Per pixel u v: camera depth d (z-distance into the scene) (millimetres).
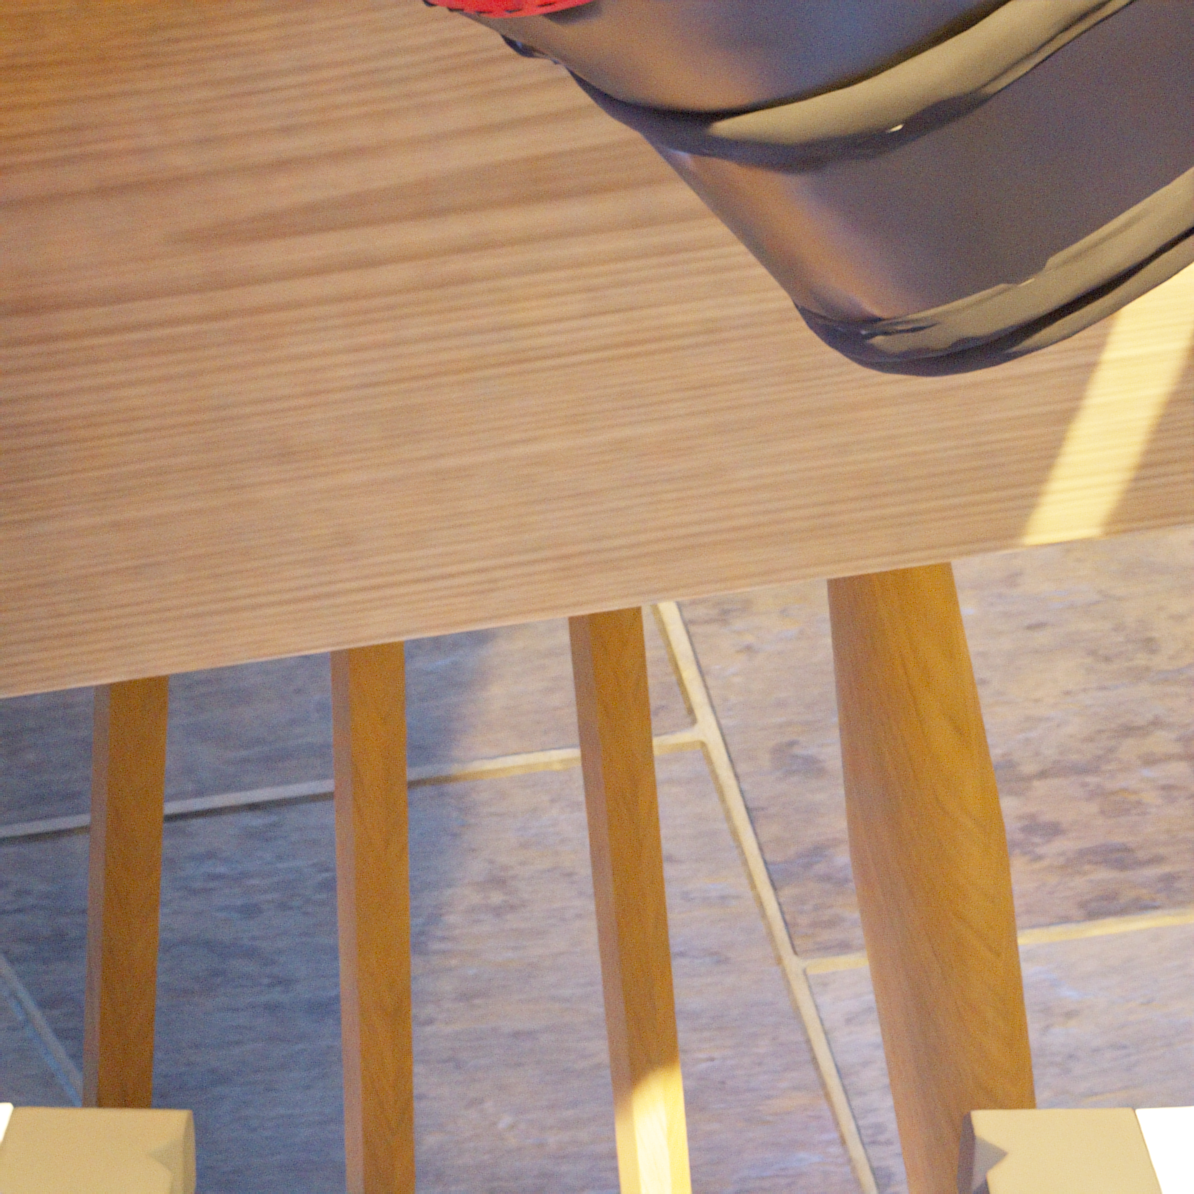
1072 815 1789
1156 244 384
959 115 360
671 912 1832
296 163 442
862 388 479
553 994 1881
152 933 712
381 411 477
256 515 491
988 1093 619
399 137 440
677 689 1695
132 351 465
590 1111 1969
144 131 437
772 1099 1971
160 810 727
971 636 1678
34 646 509
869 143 358
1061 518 501
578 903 1821
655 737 1727
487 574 503
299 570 500
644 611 1651
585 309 464
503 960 1855
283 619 508
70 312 459
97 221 448
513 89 435
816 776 1753
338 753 720
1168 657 1699
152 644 510
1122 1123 192
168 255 453
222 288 458
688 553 502
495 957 1852
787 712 1713
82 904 1796
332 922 1821
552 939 1843
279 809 1747
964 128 361
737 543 501
